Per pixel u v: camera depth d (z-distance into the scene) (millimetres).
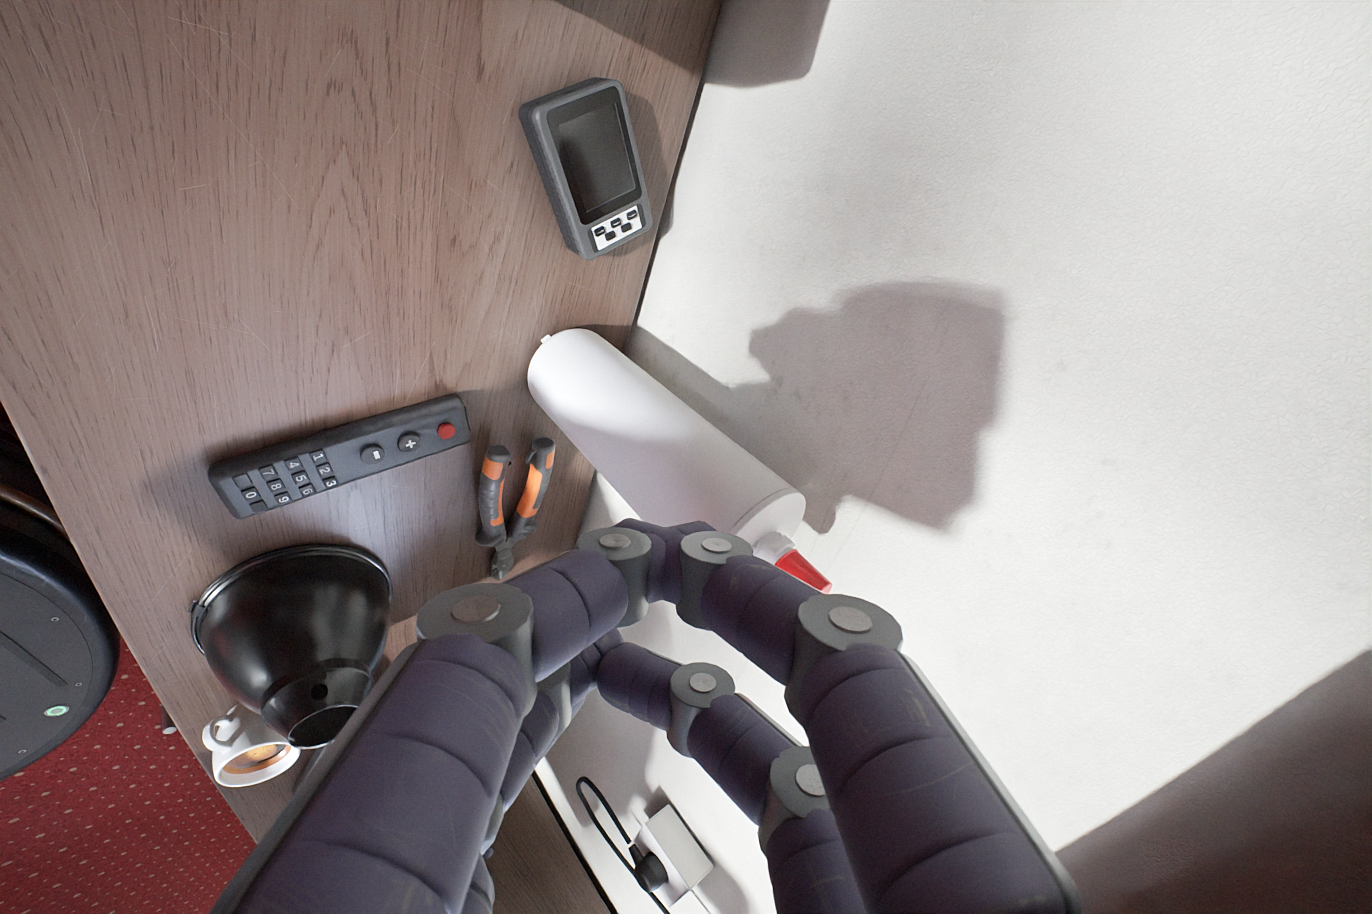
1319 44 138
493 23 243
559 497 508
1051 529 233
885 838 52
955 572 272
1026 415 236
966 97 231
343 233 255
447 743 58
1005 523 249
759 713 123
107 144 170
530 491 445
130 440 233
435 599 87
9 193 159
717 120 352
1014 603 250
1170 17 164
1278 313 158
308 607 315
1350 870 155
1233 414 173
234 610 297
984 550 259
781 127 314
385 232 270
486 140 277
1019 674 251
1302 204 147
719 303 377
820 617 92
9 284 171
